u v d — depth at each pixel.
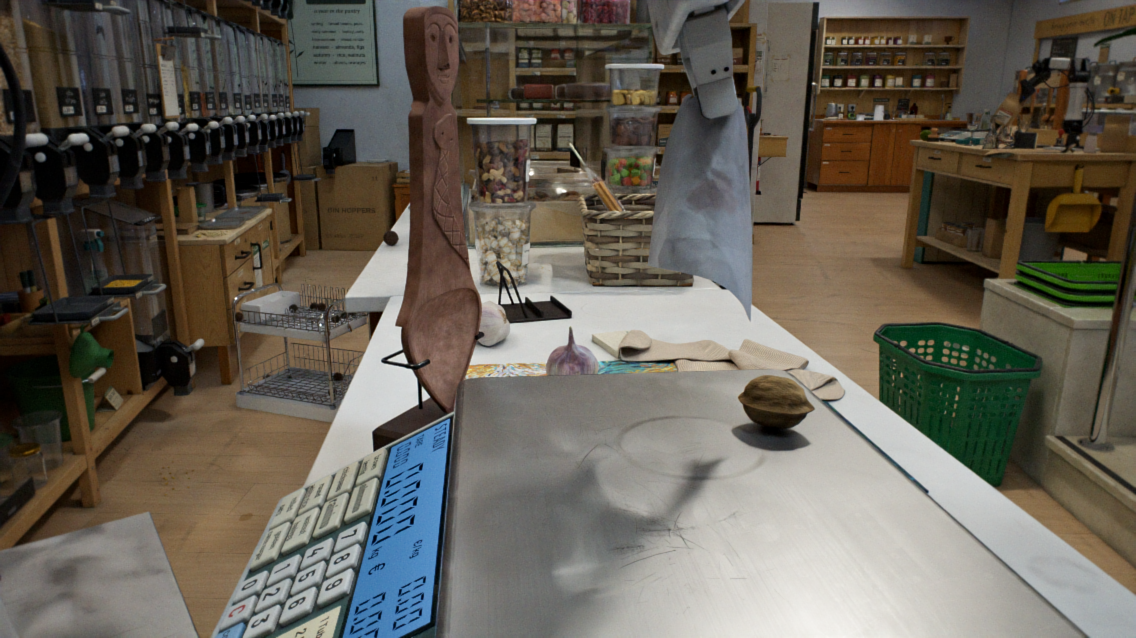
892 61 10.110
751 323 1.138
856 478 0.385
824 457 0.408
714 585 0.300
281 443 2.690
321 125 6.325
